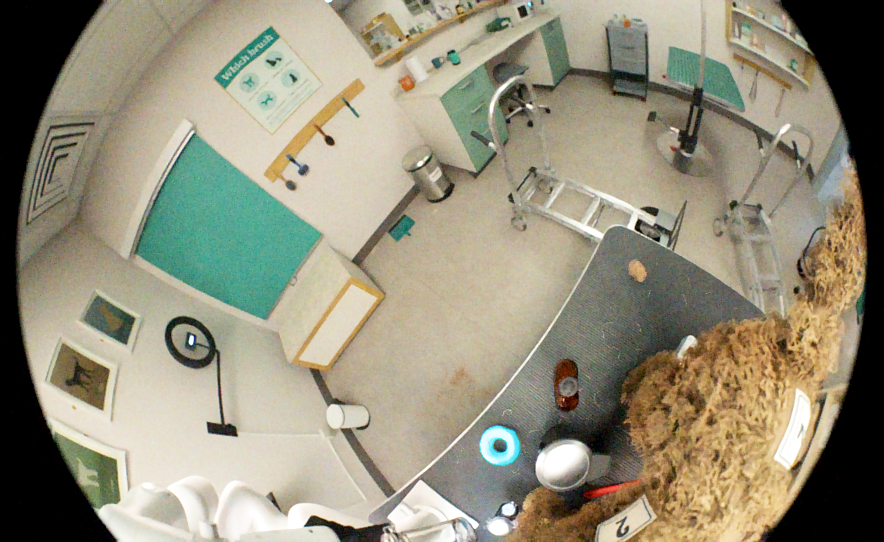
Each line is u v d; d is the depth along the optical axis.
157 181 0.702
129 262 0.684
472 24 1.685
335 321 1.648
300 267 1.804
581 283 0.540
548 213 1.295
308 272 1.833
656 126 1.429
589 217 1.170
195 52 0.536
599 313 0.487
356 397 1.608
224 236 1.254
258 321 1.709
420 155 1.795
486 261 1.664
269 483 0.628
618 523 0.088
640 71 1.336
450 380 1.388
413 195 2.319
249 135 1.118
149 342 0.593
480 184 2.031
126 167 0.504
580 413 0.406
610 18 1.234
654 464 0.123
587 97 1.970
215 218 1.159
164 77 0.462
